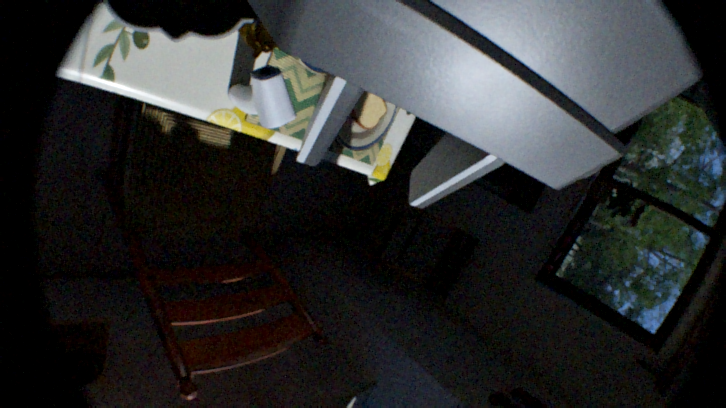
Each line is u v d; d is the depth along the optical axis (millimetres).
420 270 2075
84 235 989
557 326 1593
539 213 1704
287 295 835
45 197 829
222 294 1414
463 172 114
